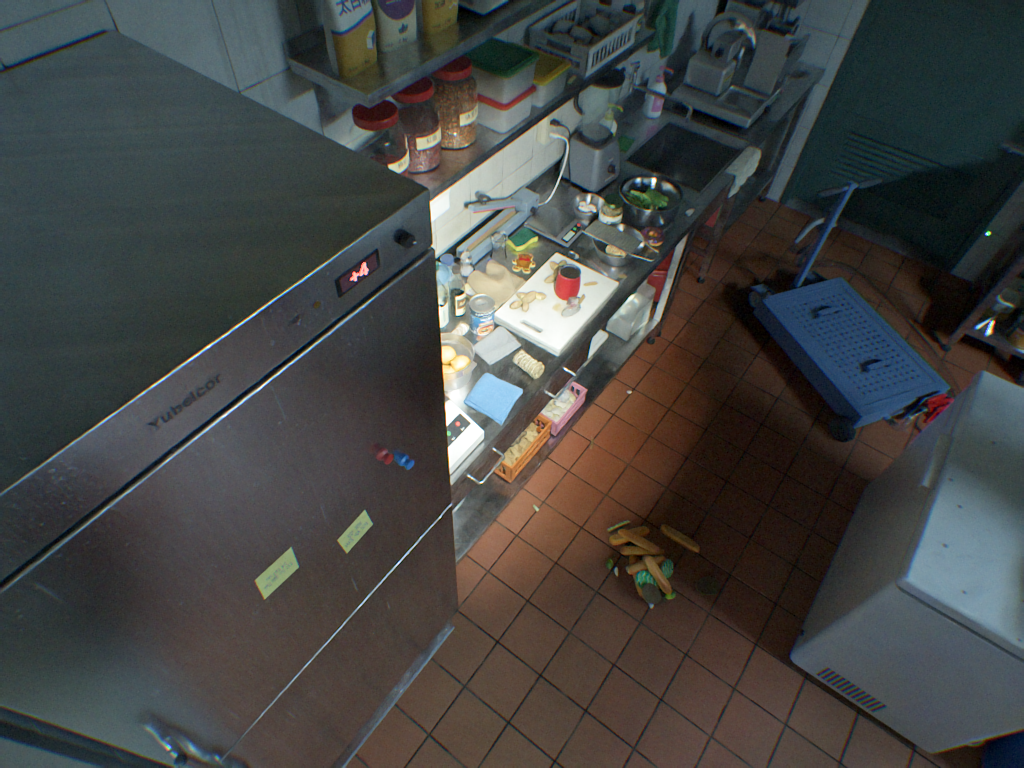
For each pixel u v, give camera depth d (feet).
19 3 3.350
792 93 10.927
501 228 8.262
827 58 11.427
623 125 10.148
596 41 7.076
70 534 2.201
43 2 3.431
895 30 10.867
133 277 2.479
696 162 10.423
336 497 3.614
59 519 2.137
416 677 7.726
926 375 10.099
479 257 8.064
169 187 2.826
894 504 7.401
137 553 2.512
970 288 12.135
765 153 13.192
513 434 7.076
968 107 10.931
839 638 6.907
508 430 6.858
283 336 2.585
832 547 8.920
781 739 7.442
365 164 2.976
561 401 9.280
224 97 3.291
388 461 3.766
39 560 2.144
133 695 2.977
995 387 7.079
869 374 10.075
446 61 4.974
